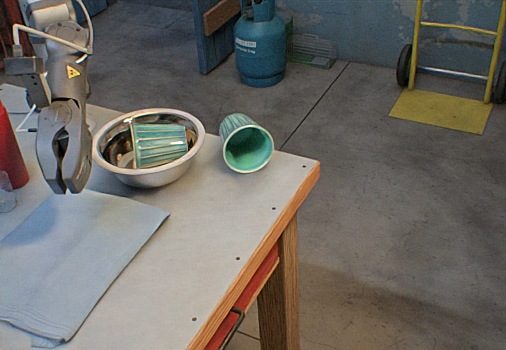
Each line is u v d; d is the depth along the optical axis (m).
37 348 0.846
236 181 1.117
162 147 1.105
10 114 1.358
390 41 3.086
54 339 0.848
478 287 1.974
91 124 1.279
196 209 1.061
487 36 2.848
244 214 1.043
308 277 2.050
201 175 1.138
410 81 2.934
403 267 2.061
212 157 1.181
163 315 0.879
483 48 2.888
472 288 1.972
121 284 0.931
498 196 2.321
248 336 1.875
